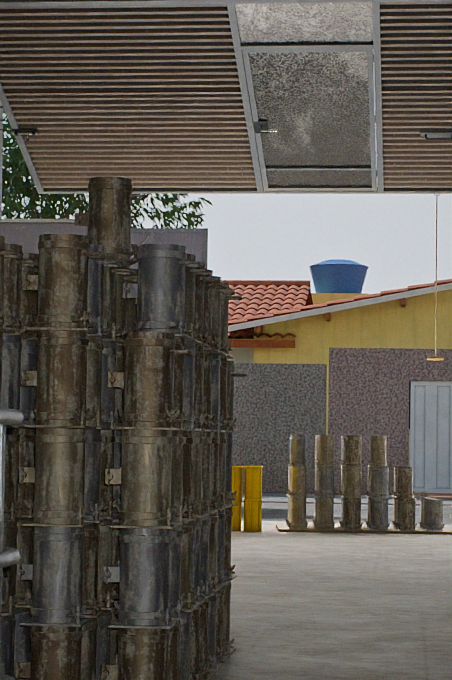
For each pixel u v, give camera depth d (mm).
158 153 13559
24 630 3961
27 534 3976
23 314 3993
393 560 8627
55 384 3599
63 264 3612
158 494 3574
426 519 11413
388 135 13130
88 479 3776
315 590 6840
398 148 13280
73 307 3613
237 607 6103
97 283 3813
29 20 11903
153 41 12067
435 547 9739
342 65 12248
